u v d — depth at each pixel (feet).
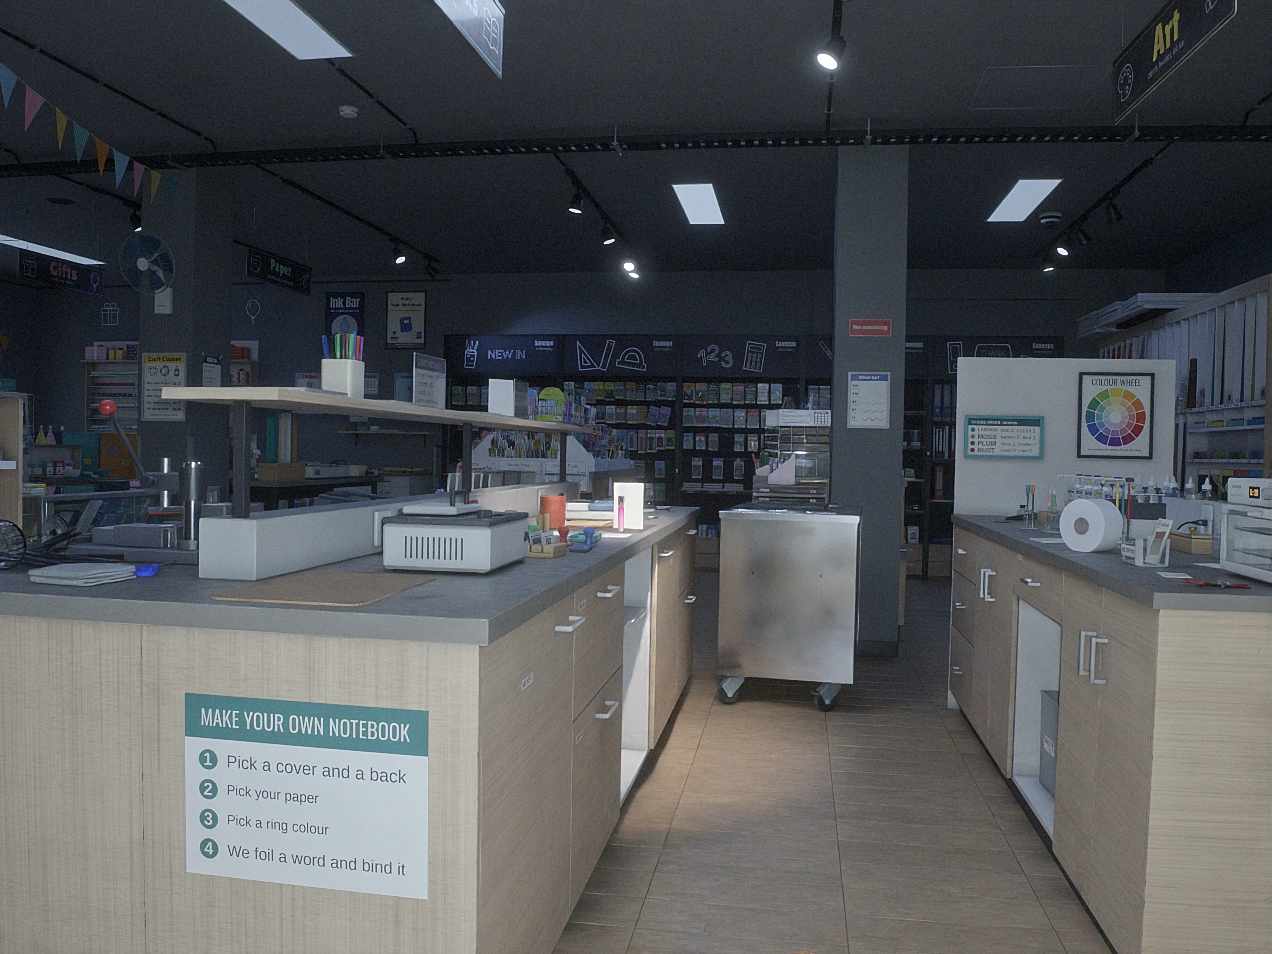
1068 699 8.410
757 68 15.436
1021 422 14.710
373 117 18.062
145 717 5.274
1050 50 14.350
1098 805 7.461
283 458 23.117
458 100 17.126
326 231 27.817
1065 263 30.082
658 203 24.107
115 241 29.380
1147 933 6.380
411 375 34.685
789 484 20.696
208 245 21.485
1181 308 23.474
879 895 8.490
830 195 22.979
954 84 15.845
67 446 27.395
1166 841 6.353
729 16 13.582
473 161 20.814
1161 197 22.170
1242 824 6.274
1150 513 10.465
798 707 14.928
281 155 19.408
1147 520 10.473
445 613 5.042
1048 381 14.657
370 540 7.699
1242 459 20.000
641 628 11.333
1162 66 10.646
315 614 5.032
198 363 21.262
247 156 19.525
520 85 16.372
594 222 26.259
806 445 22.090
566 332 33.800
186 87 16.528
